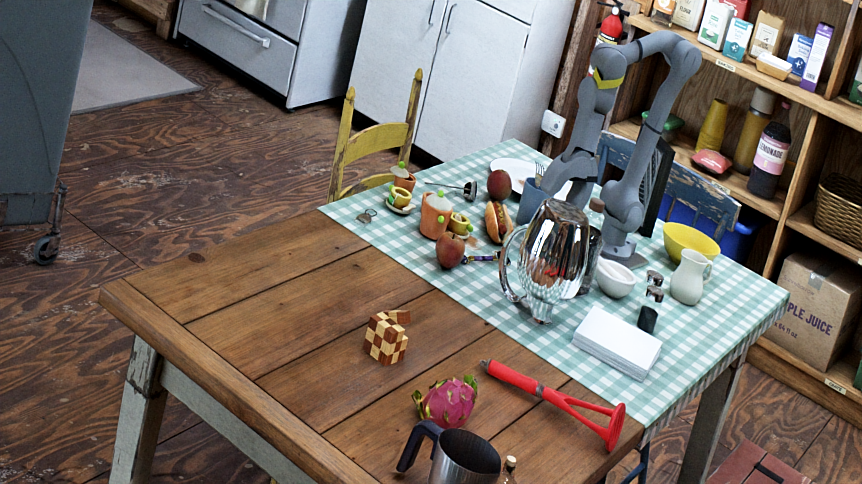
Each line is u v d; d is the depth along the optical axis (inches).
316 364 95.57
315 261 110.34
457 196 131.87
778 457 170.45
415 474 86.64
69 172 187.53
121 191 186.70
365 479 84.56
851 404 184.62
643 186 137.23
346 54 241.68
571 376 104.61
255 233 111.92
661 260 131.68
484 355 103.87
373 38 230.17
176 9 248.73
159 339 93.48
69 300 156.74
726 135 208.22
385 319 99.05
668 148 134.67
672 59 125.41
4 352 143.46
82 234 172.21
